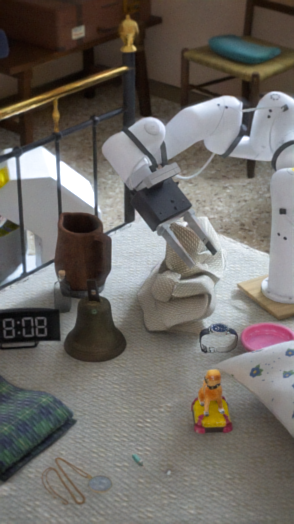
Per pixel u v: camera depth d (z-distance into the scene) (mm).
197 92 5114
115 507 1915
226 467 2013
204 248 2580
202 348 2336
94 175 2936
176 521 1886
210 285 2449
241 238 3987
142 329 2430
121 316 2481
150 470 2018
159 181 2373
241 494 1950
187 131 2575
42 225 3251
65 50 4446
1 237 3332
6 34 4595
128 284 2603
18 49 4470
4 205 3191
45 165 3247
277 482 1980
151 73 5267
